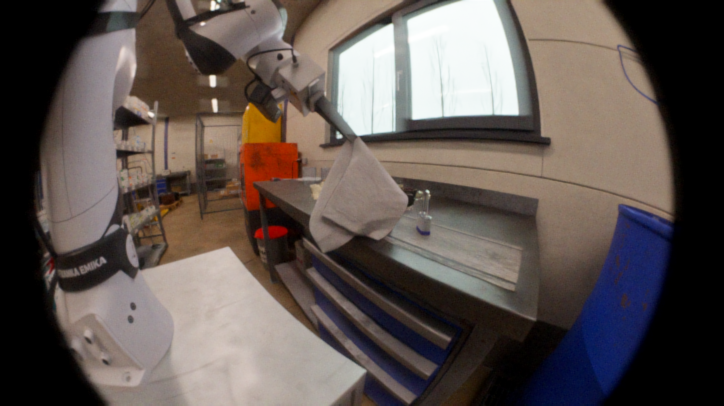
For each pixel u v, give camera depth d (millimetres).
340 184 328
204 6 918
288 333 176
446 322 256
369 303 418
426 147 883
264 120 2367
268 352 145
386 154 1101
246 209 1907
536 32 297
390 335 363
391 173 1091
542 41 297
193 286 217
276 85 309
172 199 3454
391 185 347
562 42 222
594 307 134
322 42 1505
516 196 554
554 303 410
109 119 55
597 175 274
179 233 2220
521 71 455
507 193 584
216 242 2131
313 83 252
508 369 497
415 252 300
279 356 143
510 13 356
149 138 4075
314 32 1617
